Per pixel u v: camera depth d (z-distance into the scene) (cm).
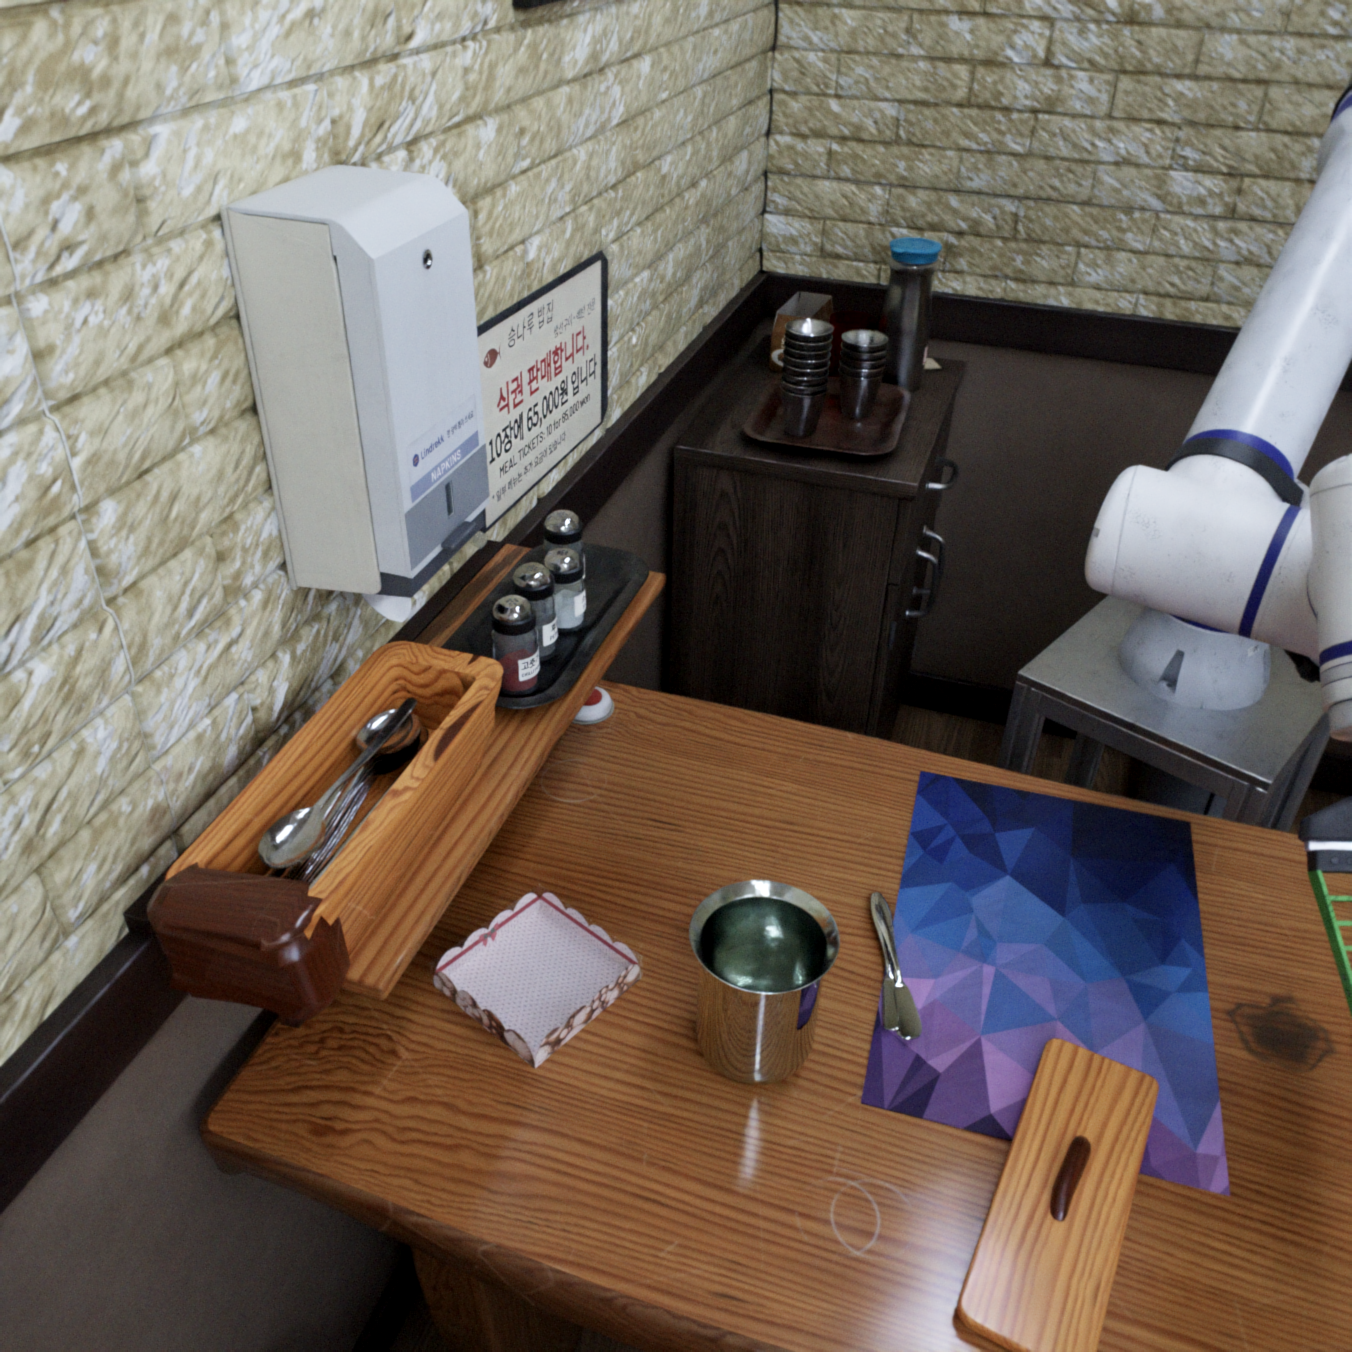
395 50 97.0
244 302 83.9
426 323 87.2
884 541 183.3
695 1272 85.6
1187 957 110.8
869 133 206.0
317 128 89.1
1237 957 111.2
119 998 84.2
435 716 100.4
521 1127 94.8
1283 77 183.1
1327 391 91.8
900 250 191.6
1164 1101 97.9
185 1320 105.0
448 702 99.1
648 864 119.5
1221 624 87.0
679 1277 85.2
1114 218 201.1
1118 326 208.3
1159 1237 88.6
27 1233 82.9
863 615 191.7
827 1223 88.8
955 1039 102.5
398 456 87.2
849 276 220.3
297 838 84.6
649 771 131.4
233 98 80.9
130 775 83.7
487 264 121.0
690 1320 82.8
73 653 76.1
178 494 82.5
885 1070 99.8
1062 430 223.3
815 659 199.2
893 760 134.0
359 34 91.7
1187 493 86.6
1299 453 89.7
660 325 175.4
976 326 216.0
